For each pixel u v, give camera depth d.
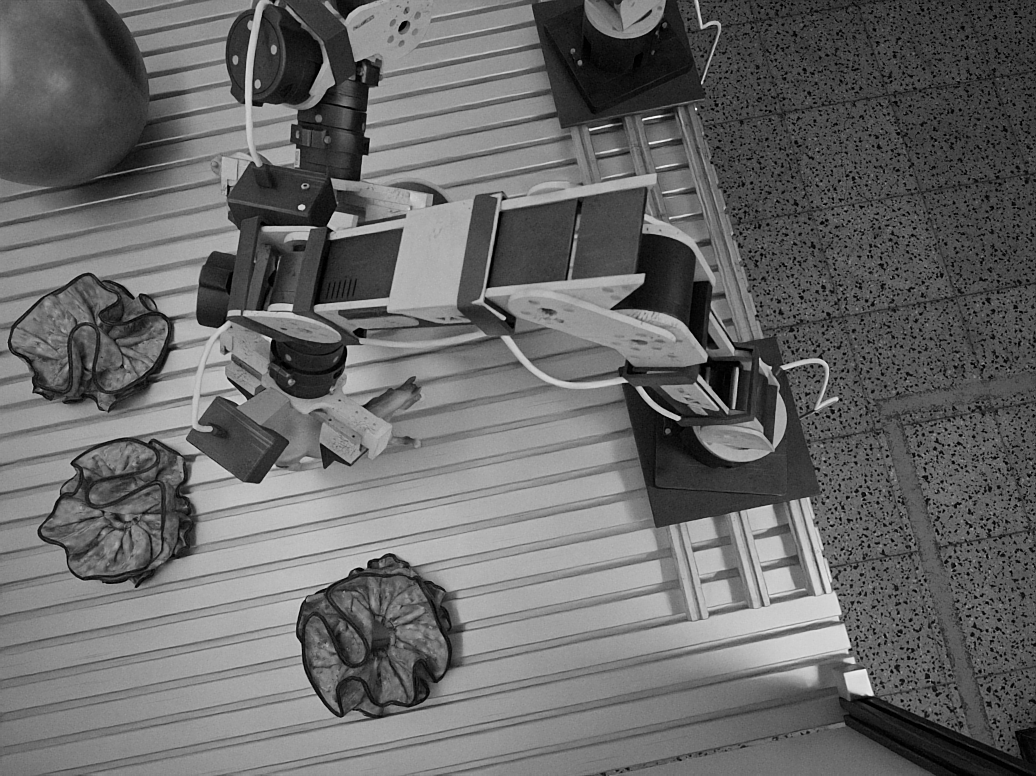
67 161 0.759
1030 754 1.469
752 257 1.763
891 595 1.580
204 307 0.526
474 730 0.741
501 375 0.810
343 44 0.493
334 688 0.729
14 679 0.766
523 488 0.783
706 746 0.719
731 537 0.757
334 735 0.733
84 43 0.714
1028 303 1.715
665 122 0.872
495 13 0.914
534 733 0.727
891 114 1.836
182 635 0.759
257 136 0.886
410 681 0.723
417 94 0.902
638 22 0.783
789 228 1.776
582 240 0.357
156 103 0.901
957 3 1.902
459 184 0.873
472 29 0.910
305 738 0.733
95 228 0.869
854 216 1.778
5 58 0.674
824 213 1.782
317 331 0.493
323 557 0.784
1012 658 1.544
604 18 0.780
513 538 0.770
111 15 0.756
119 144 0.795
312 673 0.740
